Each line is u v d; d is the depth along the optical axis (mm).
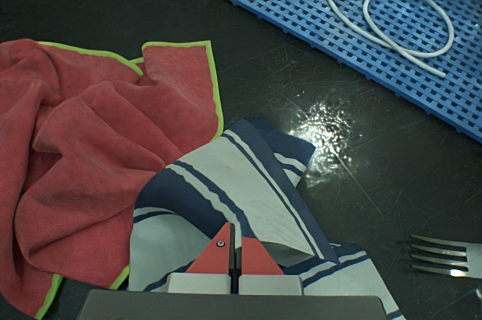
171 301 110
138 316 105
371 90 326
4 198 235
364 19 354
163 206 228
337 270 252
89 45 342
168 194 215
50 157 276
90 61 329
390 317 244
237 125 291
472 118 305
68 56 331
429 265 262
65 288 251
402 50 326
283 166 276
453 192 286
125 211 265
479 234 272
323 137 305
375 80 326
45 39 344
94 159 245
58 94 294
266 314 107
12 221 237
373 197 283
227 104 317
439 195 285
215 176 206
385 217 277
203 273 136
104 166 250
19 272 247
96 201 242
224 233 157
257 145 269
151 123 284
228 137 272
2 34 347
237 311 108
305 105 318
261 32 352
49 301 240
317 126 309
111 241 261
